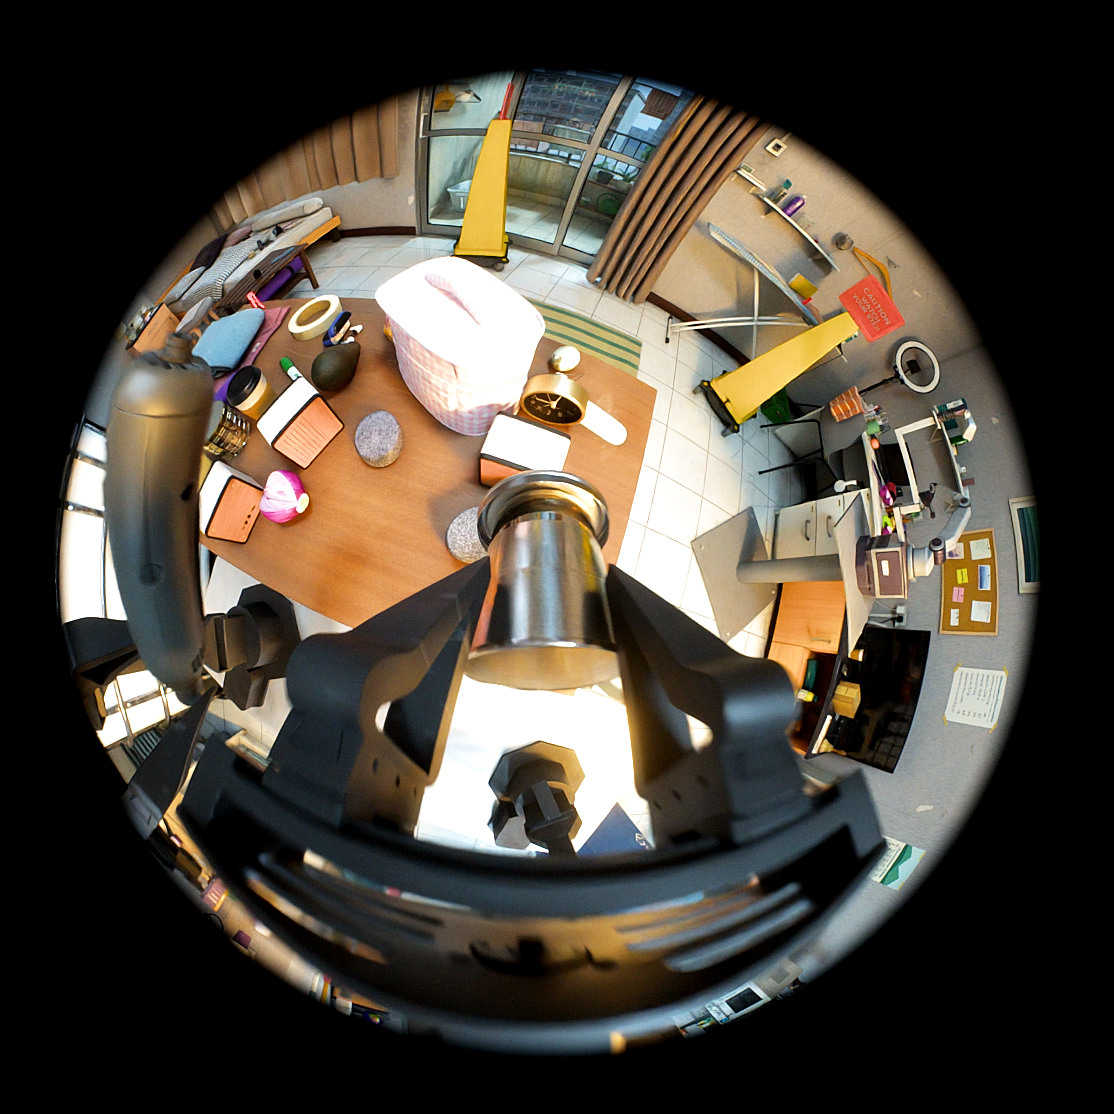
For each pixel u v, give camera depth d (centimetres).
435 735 6.7
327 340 28.9
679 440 133.4
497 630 9.4
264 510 23.7
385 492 33.2
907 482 71.8
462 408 30.1
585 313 127.0
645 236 89.5
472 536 32.6
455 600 7.5
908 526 78.1
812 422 127.2
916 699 46.0
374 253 97.1
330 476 31.3
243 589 38.0
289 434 23.4
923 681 49.7
